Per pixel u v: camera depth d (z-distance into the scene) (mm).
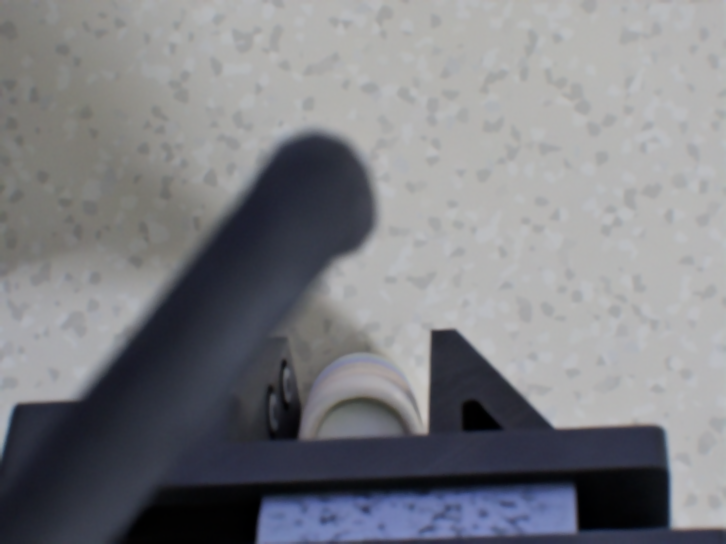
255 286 92
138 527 251
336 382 290
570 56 343
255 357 93
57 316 345
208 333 92
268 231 92
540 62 343
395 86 343
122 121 344
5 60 344
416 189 344
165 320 92
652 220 343
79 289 345
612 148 343
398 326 344
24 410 255
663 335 344
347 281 344
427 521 236
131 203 344
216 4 343
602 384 344
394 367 330
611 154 343
